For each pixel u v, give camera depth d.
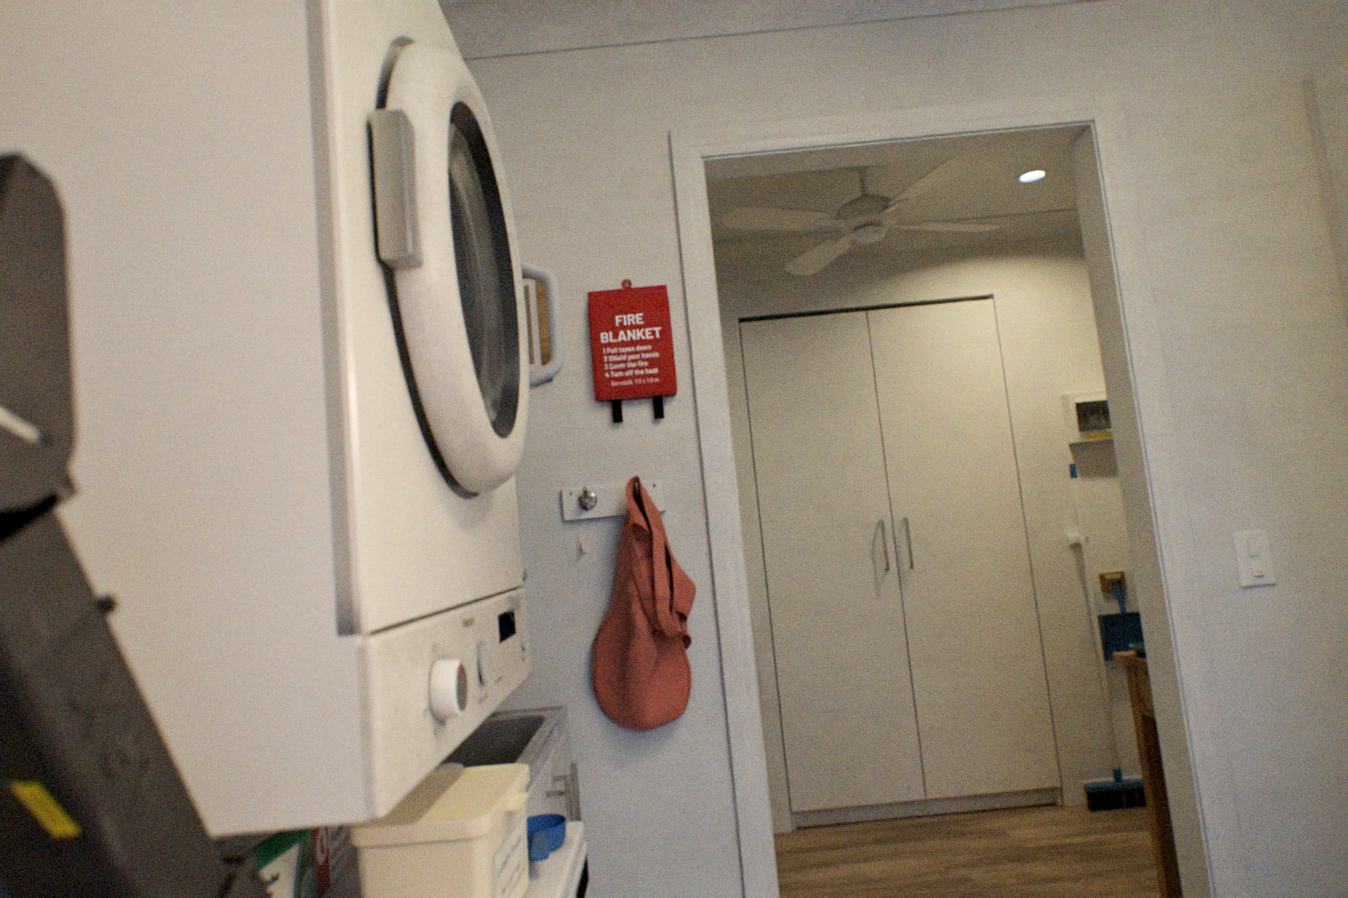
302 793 0.553
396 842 0.756
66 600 0.303
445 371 0.712
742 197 3.158
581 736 1.802
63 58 0.610
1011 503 3.565
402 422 0.685
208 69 0.608
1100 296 1.967
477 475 0.815
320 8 0.612
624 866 1.773
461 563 0.833
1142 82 1.949
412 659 0.641
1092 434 3.526
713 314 1.887
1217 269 1.900
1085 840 3.065
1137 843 2.995
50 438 0.284
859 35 1.968
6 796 0.300
